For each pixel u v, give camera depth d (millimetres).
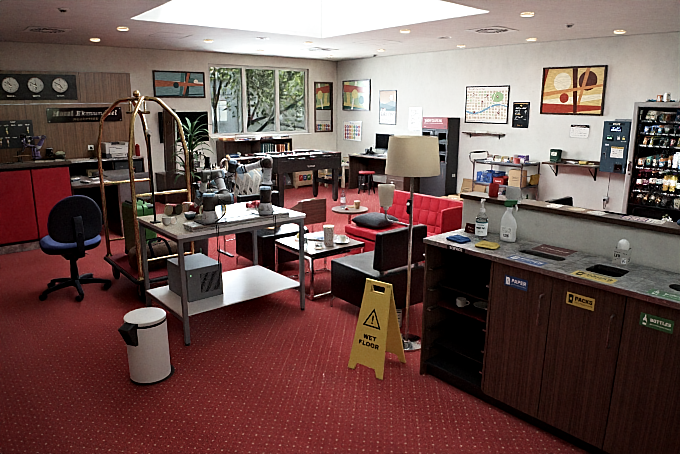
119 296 4708
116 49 8536
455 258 3355
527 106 8199
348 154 10777
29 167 6047
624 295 2266
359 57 10766
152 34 7208
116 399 3028
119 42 8028
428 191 9636
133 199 4286
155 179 9390
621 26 6206
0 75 7486
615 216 2724
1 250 6014
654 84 6714
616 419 2368
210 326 4080
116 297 4682
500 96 8549
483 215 3330
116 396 3060
